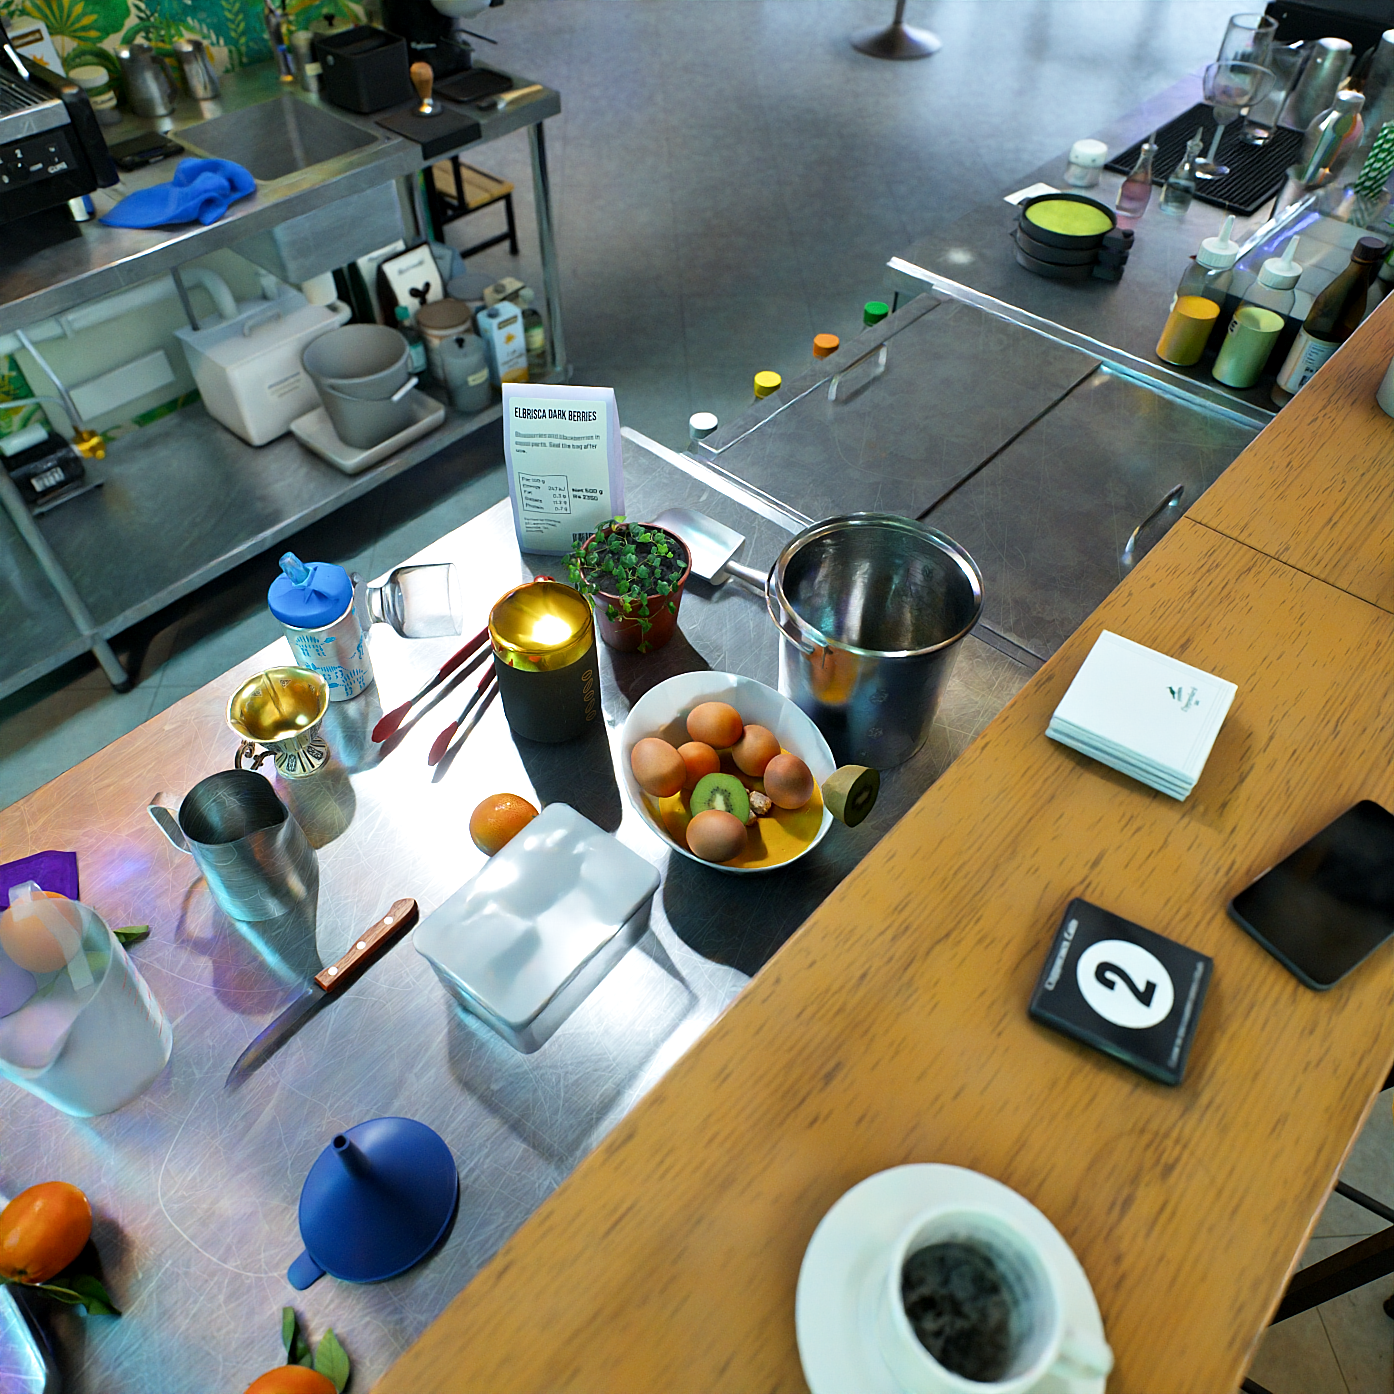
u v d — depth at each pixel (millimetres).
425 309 2647
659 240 3639
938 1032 624
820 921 670
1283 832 718
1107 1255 548
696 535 1264
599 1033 880
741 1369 513
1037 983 634
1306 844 702
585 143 4142
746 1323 526
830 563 1057
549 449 1142
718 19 5069
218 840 962
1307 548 907
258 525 2365
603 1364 514
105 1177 802
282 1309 747
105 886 964
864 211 3797
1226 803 733
